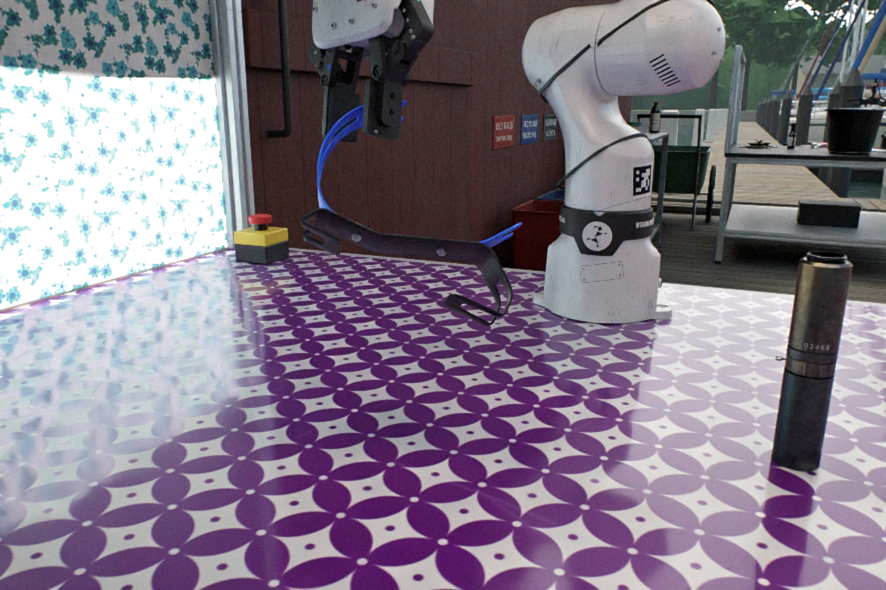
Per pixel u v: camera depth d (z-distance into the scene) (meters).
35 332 0.835
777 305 0.955
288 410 0.622
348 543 0.432
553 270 0.923
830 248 4.943
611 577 0.401
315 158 1.621
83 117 1.003
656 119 4.843
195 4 1.182
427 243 0.512
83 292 1.016
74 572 0.404
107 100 1.038
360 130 1.801
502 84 2.984
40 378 0.693
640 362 0.740
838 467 0.523
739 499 0.481
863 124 4.019
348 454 0.543
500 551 0.424
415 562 0.414
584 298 0.878
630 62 0.789
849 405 0.633
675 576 0.402
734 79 4.135
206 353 0.765
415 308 0.938
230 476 0.510
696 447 0.555
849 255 4.709
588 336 0.824
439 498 0.482
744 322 0.879
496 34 2.846
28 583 0.394
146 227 1.134
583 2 4.254
